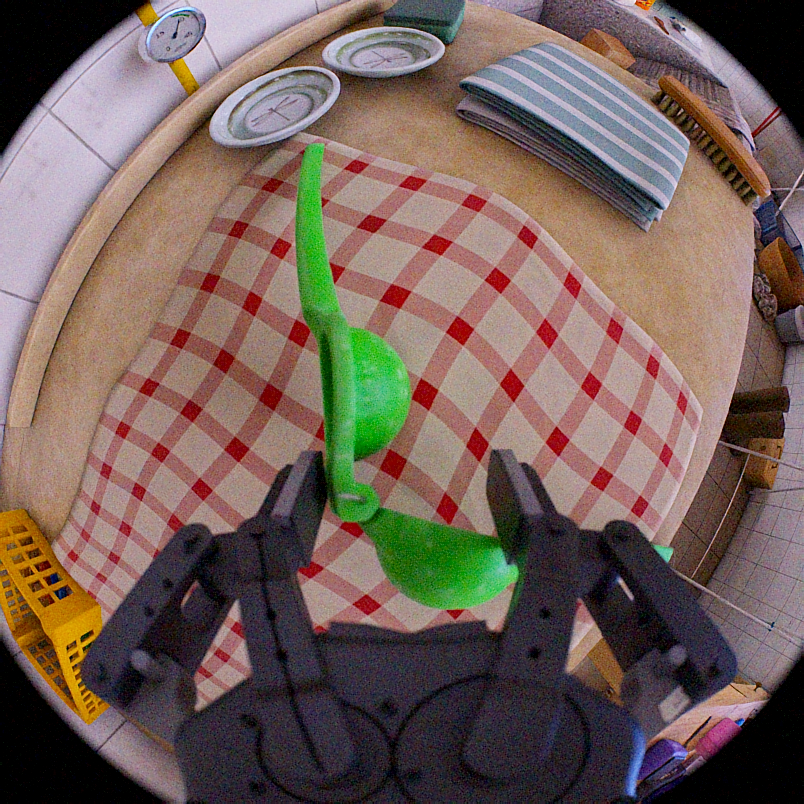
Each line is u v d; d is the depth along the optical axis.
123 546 0.159
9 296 0.127
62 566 0.151
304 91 0.167
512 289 0.168
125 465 0.161
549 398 0.165
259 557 0.068
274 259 0.168
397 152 0.173
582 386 0.166
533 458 0.164
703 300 0.170
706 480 1.035
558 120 0.149
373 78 0.178
